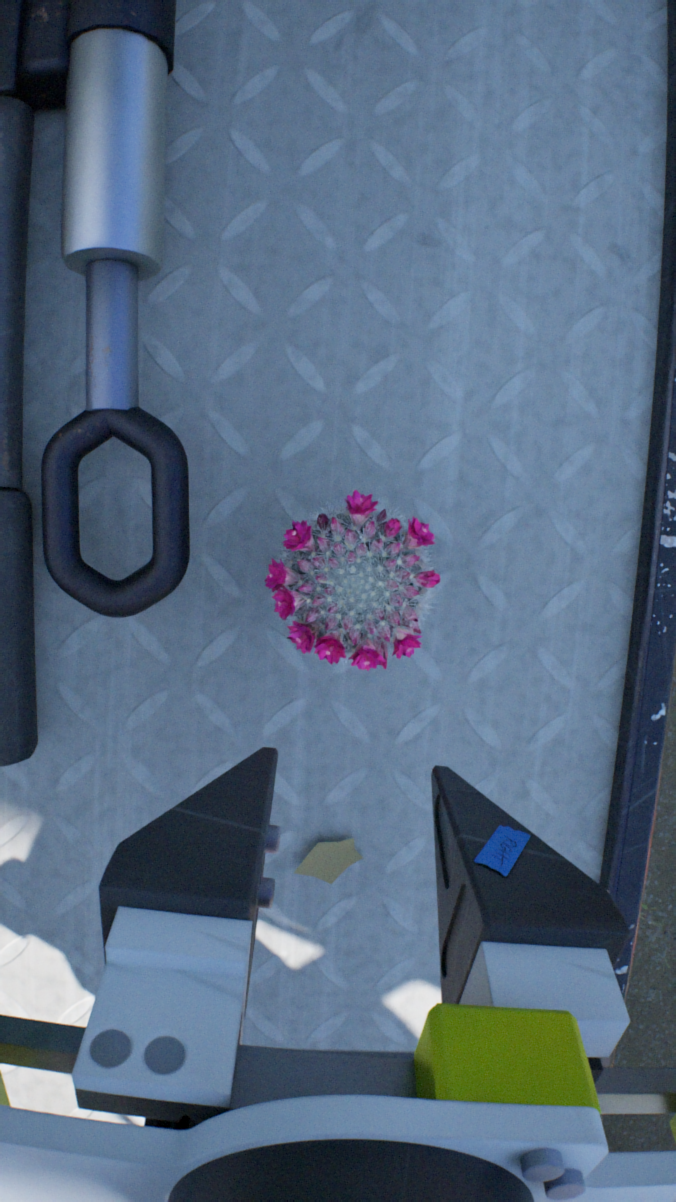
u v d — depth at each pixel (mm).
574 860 349
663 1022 1440
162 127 279
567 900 125
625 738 337
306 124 308
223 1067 98
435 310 319
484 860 135
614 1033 109
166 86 284
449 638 335
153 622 327
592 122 314
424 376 322
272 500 324
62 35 264
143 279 304
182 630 328
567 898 126
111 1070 95
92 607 296
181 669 330
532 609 336
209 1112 98
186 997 107
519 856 139
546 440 328
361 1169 80
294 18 302
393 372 321
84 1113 351
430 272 318
